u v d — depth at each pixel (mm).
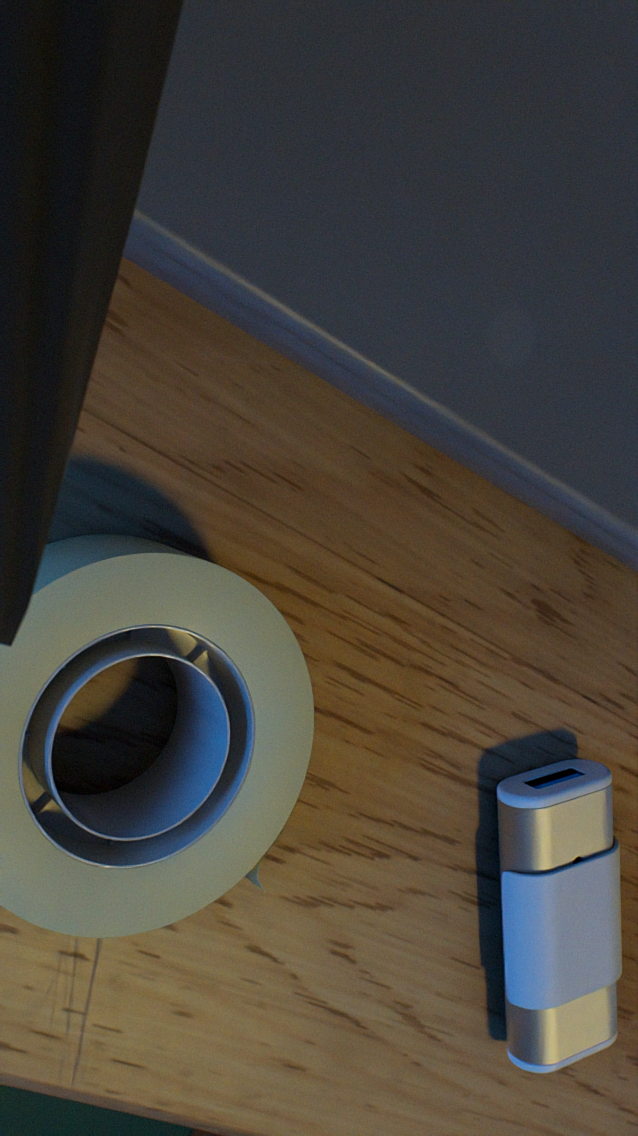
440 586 215
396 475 207
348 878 215
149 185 155
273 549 198
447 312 180
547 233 187
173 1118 205
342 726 210
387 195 172
